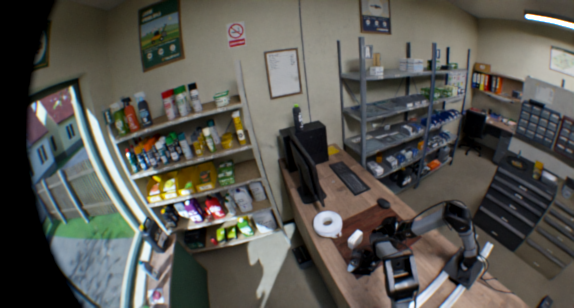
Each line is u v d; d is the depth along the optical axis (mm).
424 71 1763
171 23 919
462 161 2873
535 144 1154
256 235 1569
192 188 1143
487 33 2553
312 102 1739
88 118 506
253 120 1539
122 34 688
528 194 1018
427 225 609
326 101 1802
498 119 2616
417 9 1901
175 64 1064
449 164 2851
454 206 584
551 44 1369
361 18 1628
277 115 1626
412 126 2038
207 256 1490
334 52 1658
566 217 563
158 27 869
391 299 360
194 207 1199
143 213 937
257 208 1480
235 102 1137
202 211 1340
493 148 3059
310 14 1428
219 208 1307
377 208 1119
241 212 1425
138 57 859
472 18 2528
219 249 1614
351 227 999
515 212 1135
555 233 640
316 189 1024
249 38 1286
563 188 677
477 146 3088
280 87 1543
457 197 2134
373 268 624
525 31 1783
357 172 1500
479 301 412
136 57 847
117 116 692
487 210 1480
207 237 1462
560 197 674
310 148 1535
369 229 973
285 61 1482
